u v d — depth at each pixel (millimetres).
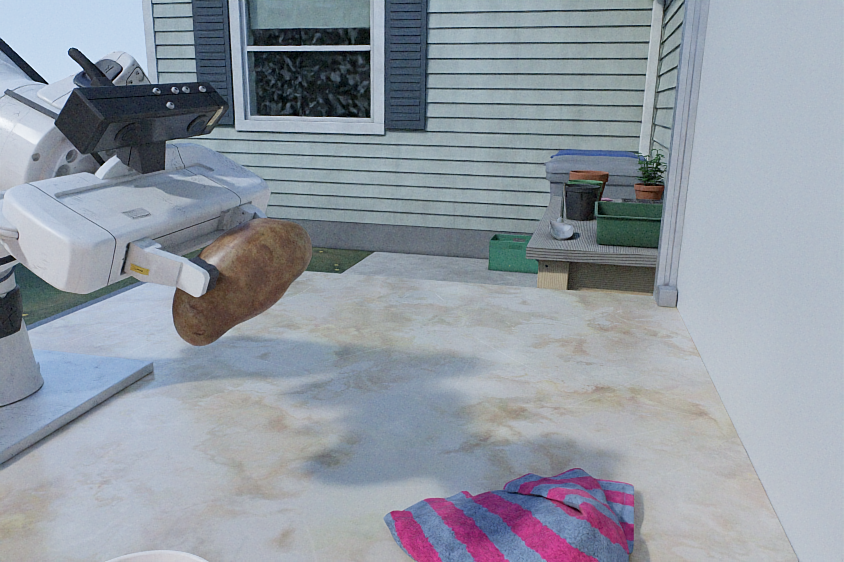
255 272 436
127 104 406
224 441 817
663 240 1409
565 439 835
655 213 2216
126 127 405
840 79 602
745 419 826
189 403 918
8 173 443
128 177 459
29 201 385
